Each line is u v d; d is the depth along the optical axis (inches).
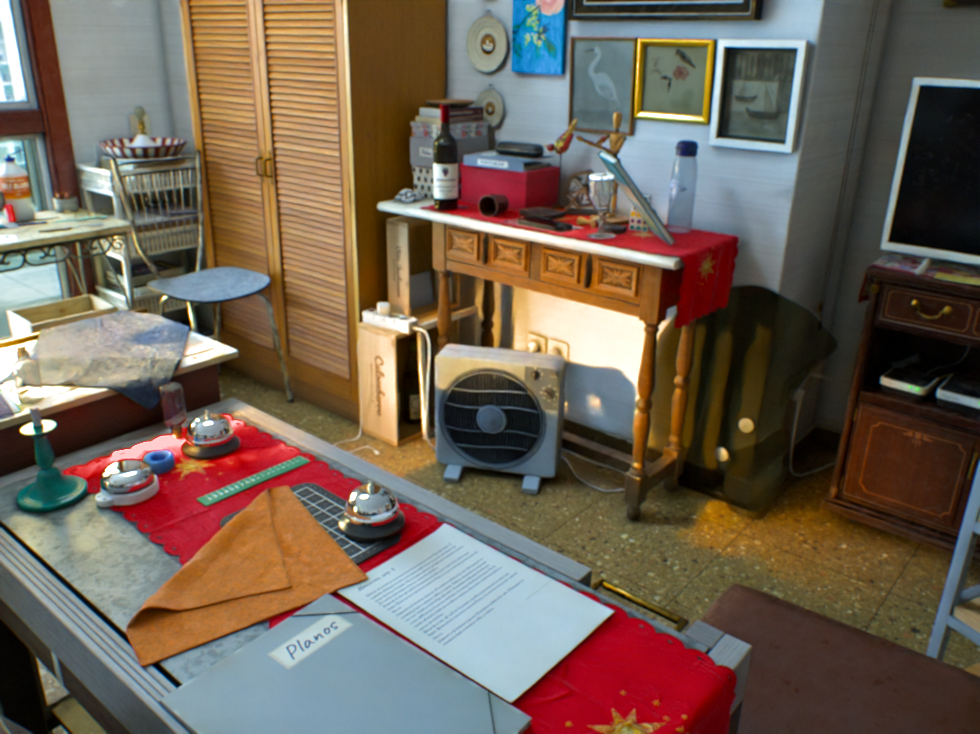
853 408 87.99
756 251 88.34
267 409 119.32
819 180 88.71
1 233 105.42
